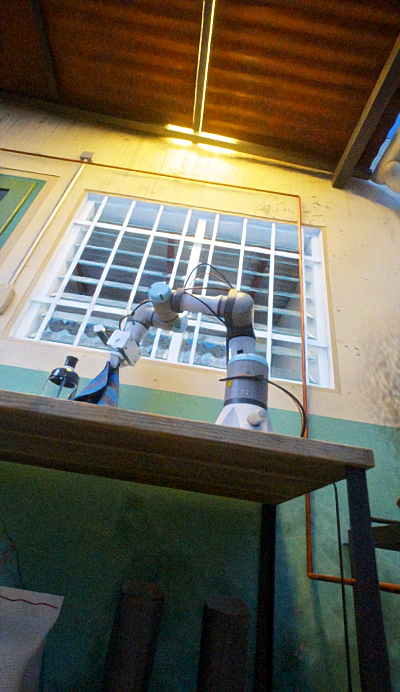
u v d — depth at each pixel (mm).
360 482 518
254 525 918
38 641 563
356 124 1727
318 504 961
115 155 1825
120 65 1764
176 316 1015
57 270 1399
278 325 3912
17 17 1717
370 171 1813
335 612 830
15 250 1390
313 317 1402
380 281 1472
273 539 879
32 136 1857
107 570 837
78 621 781
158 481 878
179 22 1565
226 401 711
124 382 1113
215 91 1760
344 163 1719
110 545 866
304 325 1278
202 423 535
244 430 534
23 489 918
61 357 1143
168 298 938
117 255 3567
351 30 1443
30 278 1317
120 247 3451
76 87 1909
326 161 1831
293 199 1745
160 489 947
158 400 1089
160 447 594
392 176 1691
